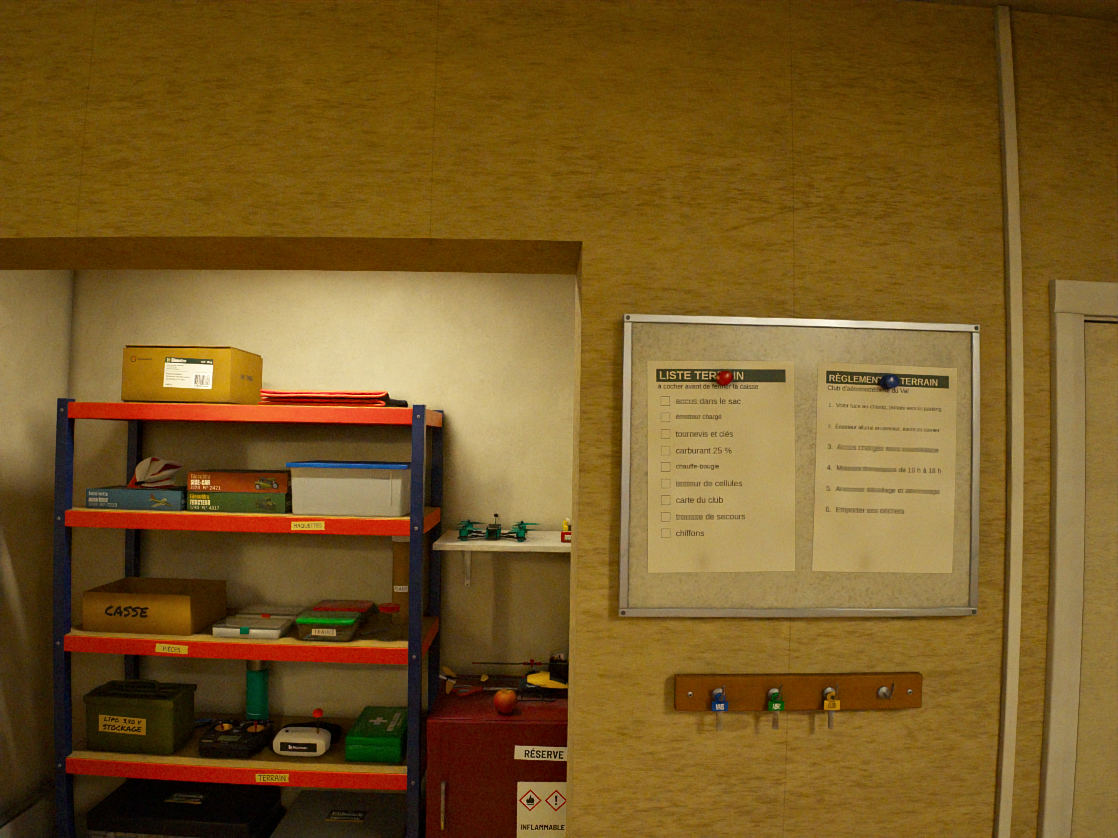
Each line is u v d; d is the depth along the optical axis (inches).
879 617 38.44
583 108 38.91
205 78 38.57
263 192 38.45
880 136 39.19
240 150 38.49
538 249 40.54
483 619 92.67
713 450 37.71
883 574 37.72
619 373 38.54
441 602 92.63
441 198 38.62
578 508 38.30
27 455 84.69
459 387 93.45
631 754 37.98
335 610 83.35
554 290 94.03
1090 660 38.68
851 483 37.80
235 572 92.23
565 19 39.03
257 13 38.73
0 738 79.16
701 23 39.17
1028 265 39.15
